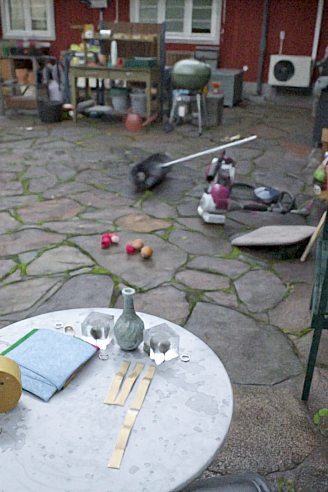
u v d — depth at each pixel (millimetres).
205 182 4909
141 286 2961
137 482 832
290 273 3159
